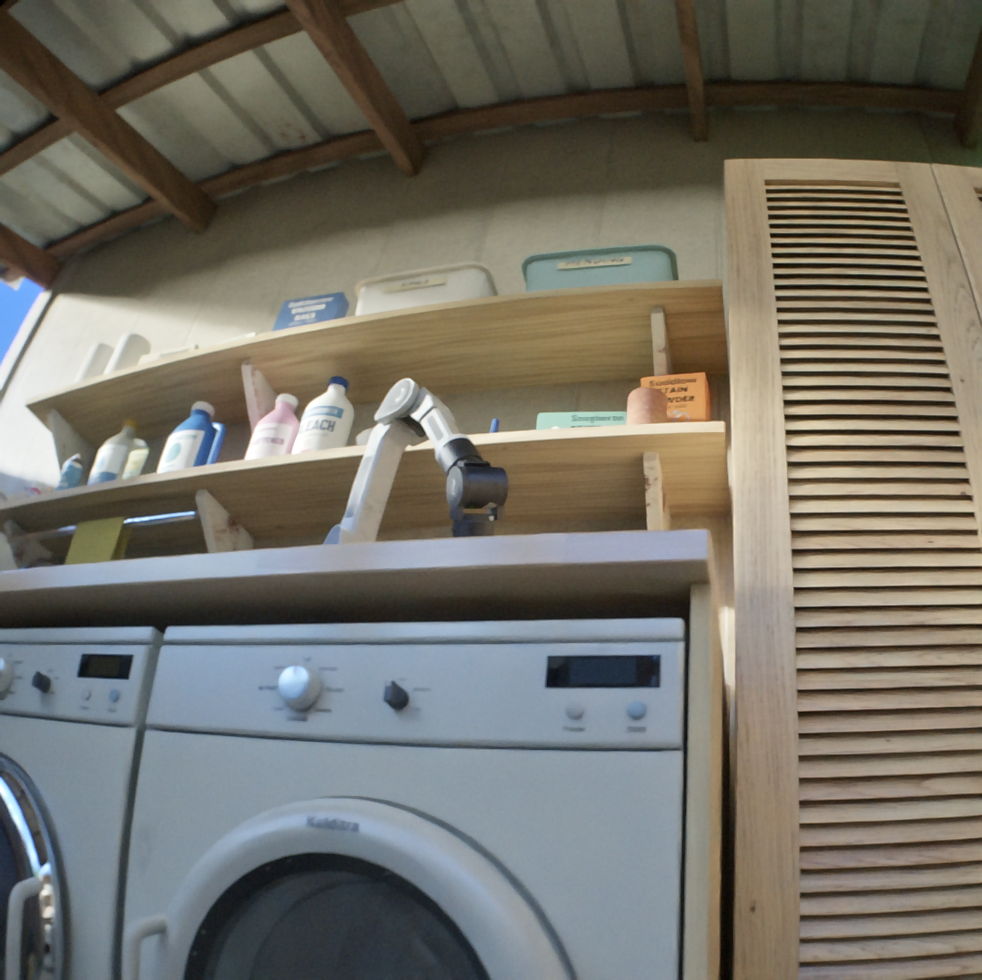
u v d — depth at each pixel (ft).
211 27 4.699
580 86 6.632
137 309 6.894
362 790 2.388
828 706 3.103
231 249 7.011
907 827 2.910
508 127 7.114
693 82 5.847
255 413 5.376
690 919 2.162
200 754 2.482
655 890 2.203
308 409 5.107
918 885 2.799
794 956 2.737
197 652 2.626
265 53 5.350
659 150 6.758
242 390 5.554
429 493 4.912
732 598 4.902
